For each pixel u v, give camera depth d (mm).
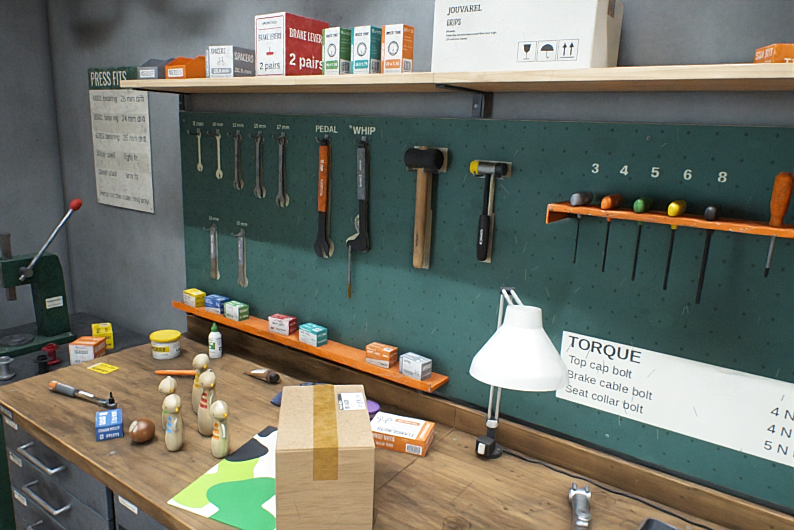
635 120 1224
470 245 1473
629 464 1325
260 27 1525
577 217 1304
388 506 1248
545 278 1372
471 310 1503
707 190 1146
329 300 1790
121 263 2499
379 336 1697
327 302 1796
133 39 2187
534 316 923
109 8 2242
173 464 1368
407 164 1480
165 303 2355
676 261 1201
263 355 2006
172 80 1714
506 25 1126
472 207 1452
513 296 1190
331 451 1094
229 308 1967
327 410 1235
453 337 1549
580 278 1323
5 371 1987
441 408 1604
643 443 1302
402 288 1620
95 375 1826
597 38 1063
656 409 1274
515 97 1366
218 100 1968
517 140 1356
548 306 1379
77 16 2380
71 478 1491
